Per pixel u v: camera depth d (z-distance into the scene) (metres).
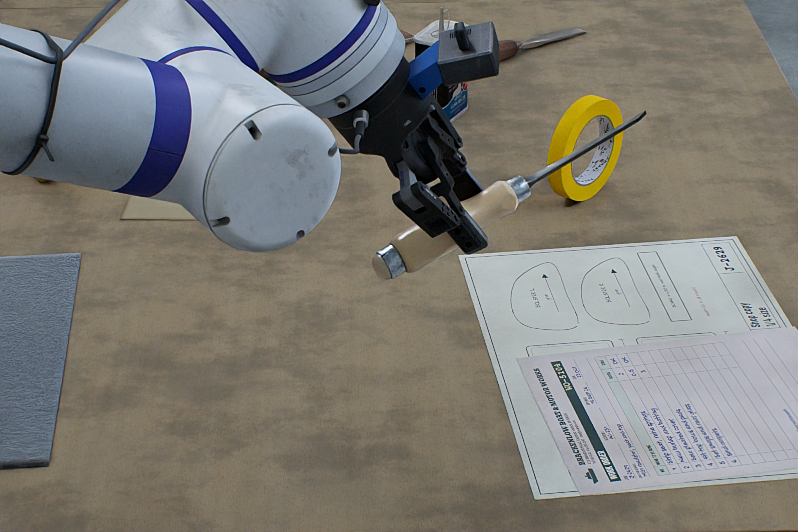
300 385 1.568
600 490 1.424
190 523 1.393
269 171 1.058
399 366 1.594
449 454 1.472
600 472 1.446
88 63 1.012
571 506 1.407
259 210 1.067
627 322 1.657
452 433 1.499
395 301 1.697
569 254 1.776
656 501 1.412
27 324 1.656
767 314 1.668
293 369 1.591
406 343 1.629
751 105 2.097
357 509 1.407
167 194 1.070
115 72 1.022
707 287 1.714
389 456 1.470
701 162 1.962
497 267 1.754
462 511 1.403
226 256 1.780
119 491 1.431
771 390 1.552
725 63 2.212
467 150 1.996
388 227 1.832
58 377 1.574
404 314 1.675
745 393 1.548
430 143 1.304
